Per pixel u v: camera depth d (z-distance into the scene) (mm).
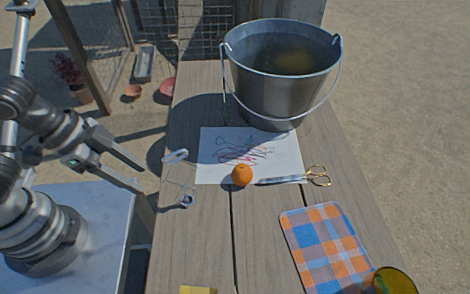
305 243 576
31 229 537
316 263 548
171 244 575
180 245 574
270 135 798
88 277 621
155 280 526
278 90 646
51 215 573
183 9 2533
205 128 815
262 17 2453
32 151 401
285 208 637
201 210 631
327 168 718
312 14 1507
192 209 632
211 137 790
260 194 662
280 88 639
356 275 533
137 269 1047
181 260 553
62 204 749
